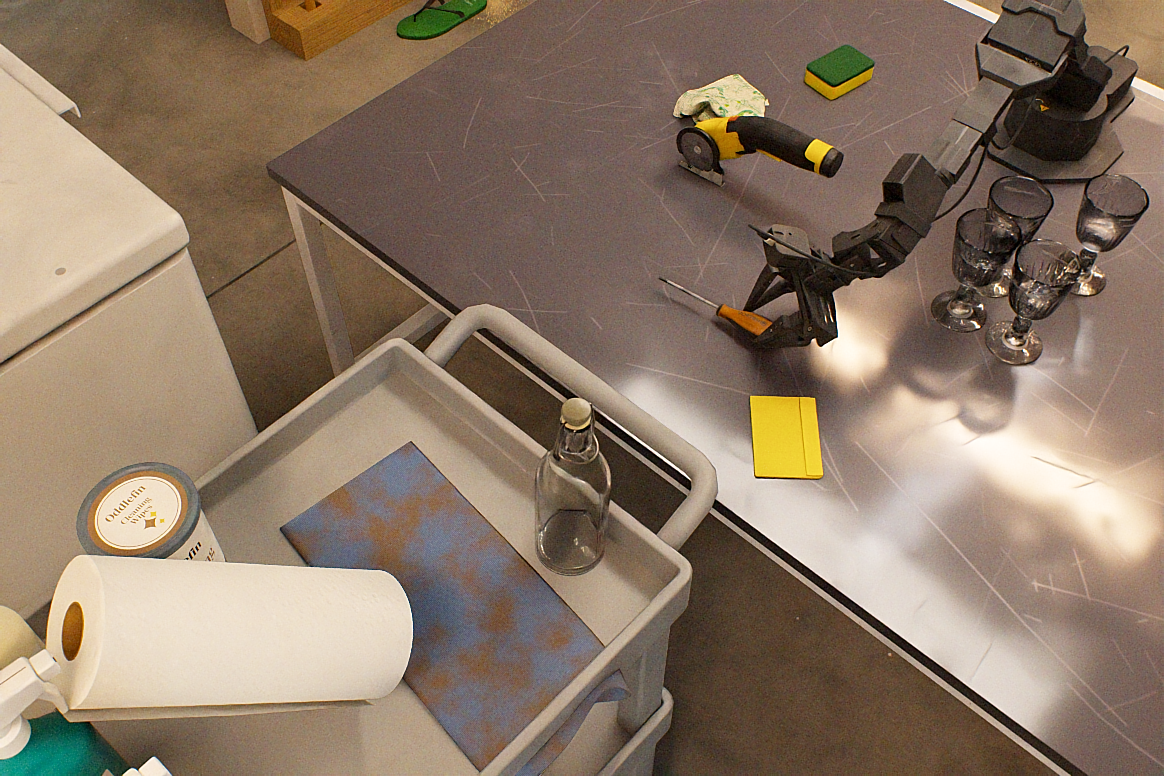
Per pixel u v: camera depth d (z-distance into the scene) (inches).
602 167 66.41
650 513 84.59
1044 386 56.04
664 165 66.46
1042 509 51.65
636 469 87.04
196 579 35.67
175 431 64.90
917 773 72.31
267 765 40.54
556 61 72.78
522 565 45.41
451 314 61.76
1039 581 49.38
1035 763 72.59
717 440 54.24
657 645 47.18
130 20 124.57
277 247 102.33
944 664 47.05
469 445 49.14
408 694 42.16
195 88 116.87
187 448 66.47
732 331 58.47
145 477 39.33
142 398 61.49
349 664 38.40
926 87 70.77
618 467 87.17
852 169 66.09
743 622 79.02
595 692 41.35
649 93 70.65
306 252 71.78
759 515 51.63
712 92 69.11
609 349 57.82
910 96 70.23
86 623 33.72
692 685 76.19
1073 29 52.12
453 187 65.48
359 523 46.64
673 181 65.59
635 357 57.47
